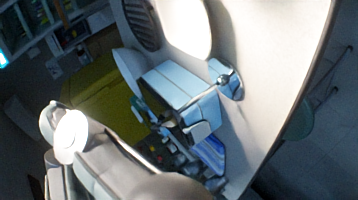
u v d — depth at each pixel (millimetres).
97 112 1230
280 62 226
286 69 224
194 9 290
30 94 2478
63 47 2198
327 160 1247
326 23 150
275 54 226
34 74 2388
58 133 60
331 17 143
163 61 548
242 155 471
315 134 1247
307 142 1360
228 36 278
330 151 1183
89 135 57
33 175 2119
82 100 1138
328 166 1263
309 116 613
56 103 76
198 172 746
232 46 284
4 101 2110
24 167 1987
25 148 2335
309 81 209
